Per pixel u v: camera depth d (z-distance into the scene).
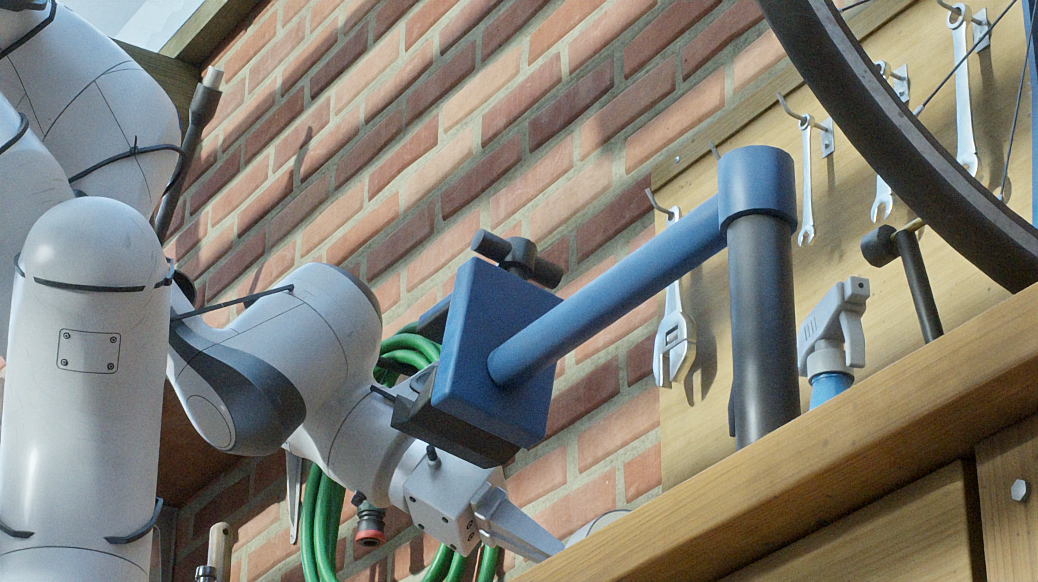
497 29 3.061
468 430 1.827
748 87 2.526
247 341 1.855
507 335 1.831
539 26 2.977
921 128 1.358
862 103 1.334
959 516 1.283
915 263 1.385
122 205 1.661
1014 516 1.243
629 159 2.695
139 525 1.641
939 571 1.286
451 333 1.817
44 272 1.623
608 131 2.752
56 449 1.629
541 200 2.848
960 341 1.246
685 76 2.637
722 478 1.399
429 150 3.151
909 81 2.247
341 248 3.297
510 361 1.784
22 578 1.587
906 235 1.391
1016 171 2.080
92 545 1.605
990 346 1.225
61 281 1.619
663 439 2.448
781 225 1.556
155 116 1.920
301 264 3.409
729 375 2.376
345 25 3.495
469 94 3.081
